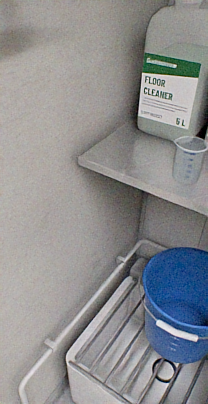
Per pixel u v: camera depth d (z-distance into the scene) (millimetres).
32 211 647
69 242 822
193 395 1150
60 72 564
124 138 740
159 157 684
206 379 1191
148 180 622
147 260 1289
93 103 681
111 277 1091
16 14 449
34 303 791
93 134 726
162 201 1103
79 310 1049
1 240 602
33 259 715
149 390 1158
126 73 744
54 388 1128
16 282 694
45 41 510
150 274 1005
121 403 933
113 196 936
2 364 774
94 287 1082
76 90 619
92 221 885
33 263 721
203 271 1052
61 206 728
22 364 860
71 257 862
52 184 668
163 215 1133
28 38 481
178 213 1092
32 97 532
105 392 956
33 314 808
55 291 859
